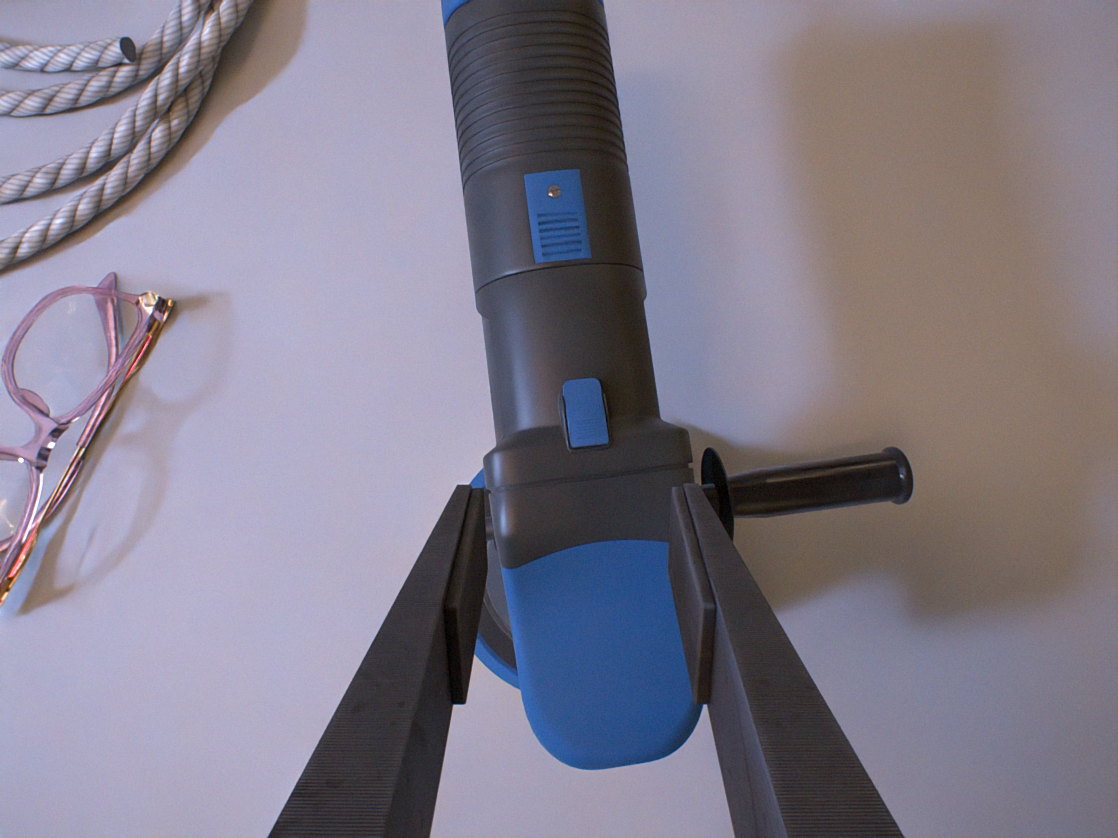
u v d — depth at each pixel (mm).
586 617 205
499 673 282
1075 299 335
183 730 292
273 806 289
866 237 334
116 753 289
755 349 324
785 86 342
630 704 203
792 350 325
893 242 334
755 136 337
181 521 302
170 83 307
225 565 301
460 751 296
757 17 346
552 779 296
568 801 295
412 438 311
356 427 311
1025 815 303
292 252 320
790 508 230
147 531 301
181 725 292
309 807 70
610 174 217
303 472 307
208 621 298
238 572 301
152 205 319
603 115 220
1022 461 323
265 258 319
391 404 313
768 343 325
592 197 213
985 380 327
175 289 315
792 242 331
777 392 322
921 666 309
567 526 198
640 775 298
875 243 333
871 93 343
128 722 291
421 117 331
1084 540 320
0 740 288
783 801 70
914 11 350
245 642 297
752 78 341
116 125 309
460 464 311
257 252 319
